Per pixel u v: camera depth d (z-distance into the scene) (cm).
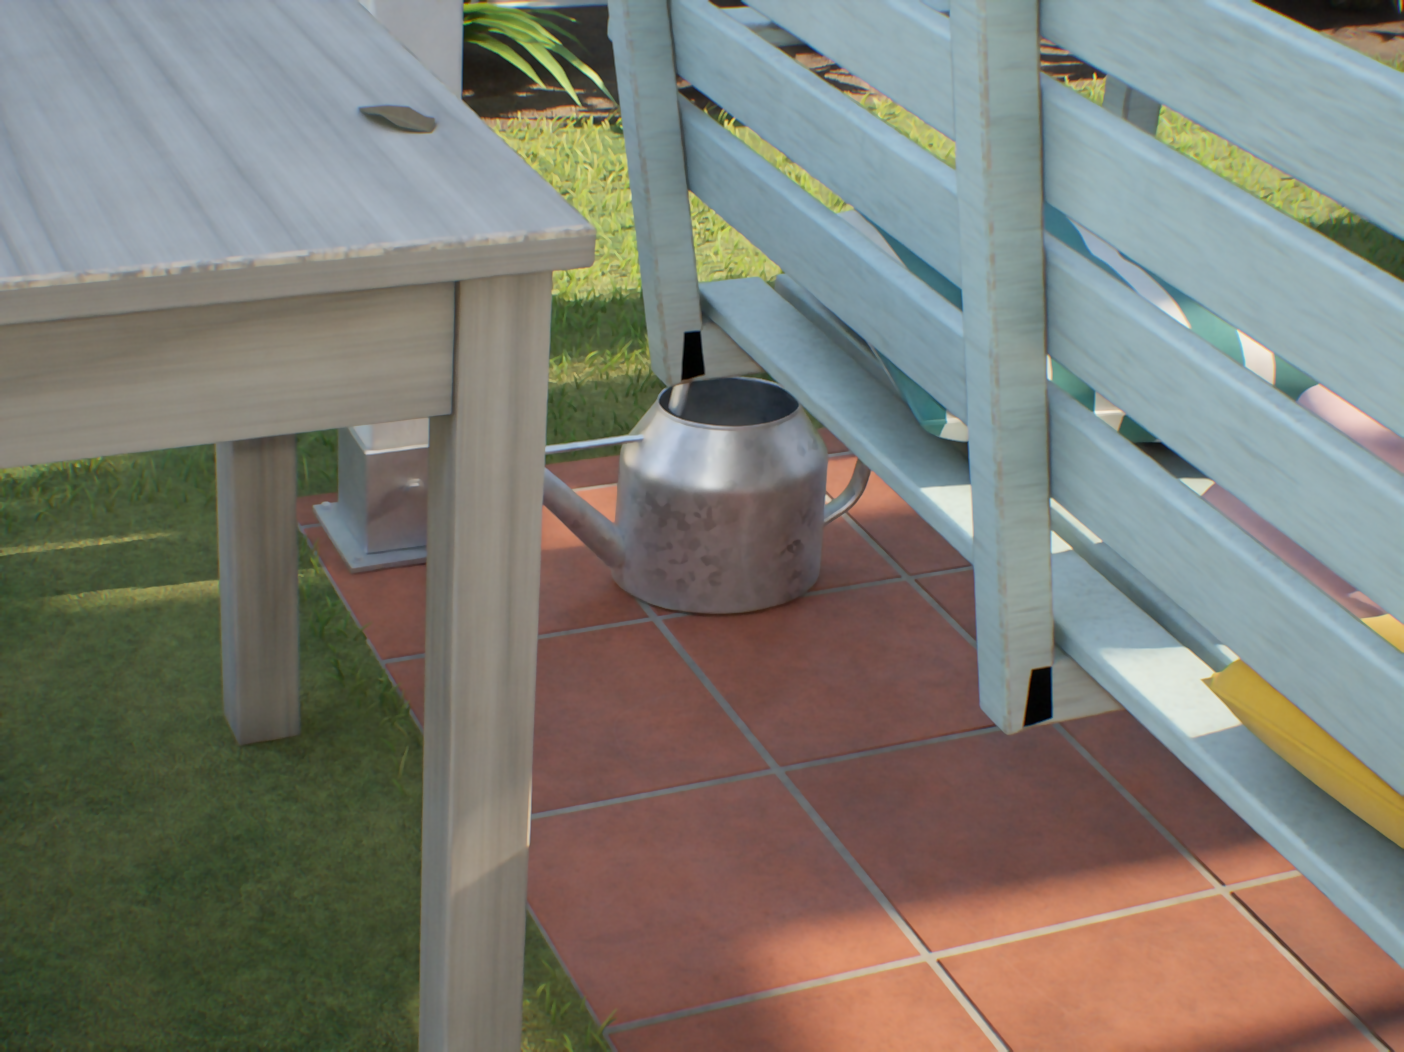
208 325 142.3
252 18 180.2
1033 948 208.1
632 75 197.9
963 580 265.7
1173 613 167.0
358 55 173.8
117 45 172.2
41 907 204.3
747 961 203.9
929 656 250.7
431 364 149.4
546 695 239.1
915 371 172.2
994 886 215.8
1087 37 136.4
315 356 146.0
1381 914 137.3
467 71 412.5
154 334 141.2
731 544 251.4
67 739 226.9
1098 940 209.7
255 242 140.8
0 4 179.1
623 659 246.2
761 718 238.0
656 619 254.2
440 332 148.7
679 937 206.3
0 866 208.9
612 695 239.9
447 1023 173.2
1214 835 225.1
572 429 293.3
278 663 225.0
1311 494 128.7
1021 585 160.0
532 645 161.2
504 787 165.6
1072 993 203.0
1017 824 224.6
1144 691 157.3
